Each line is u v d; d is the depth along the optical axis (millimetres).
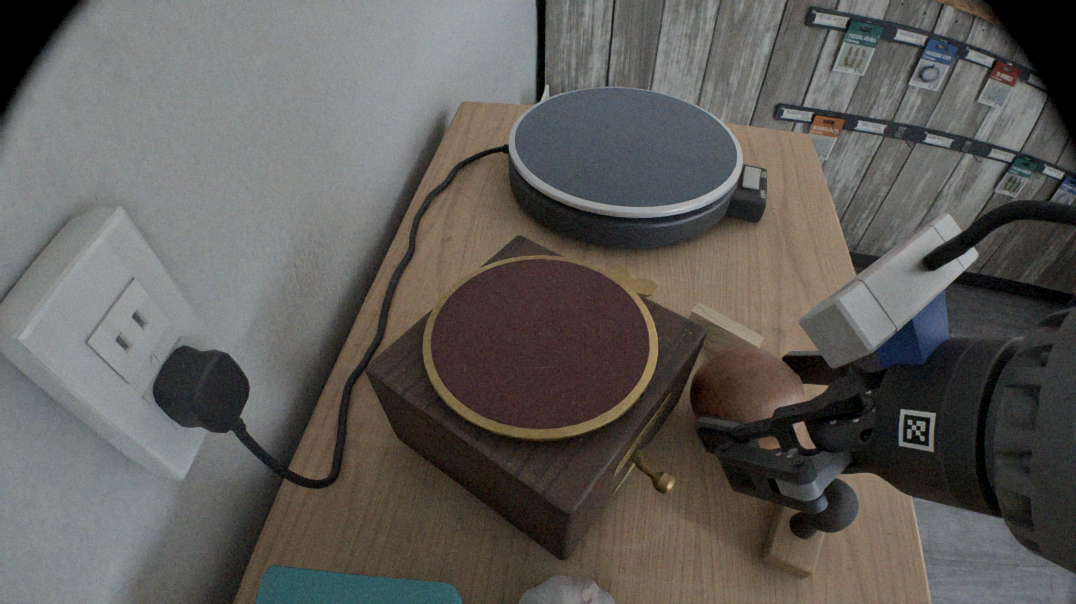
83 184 197
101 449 227
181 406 219
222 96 272
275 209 342
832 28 1078
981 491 177
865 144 1296
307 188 377
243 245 315
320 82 368
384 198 517
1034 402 150
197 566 305
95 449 223
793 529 311
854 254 1659
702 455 365
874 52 1102
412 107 551
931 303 198
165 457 231
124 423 205
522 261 328
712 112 1317
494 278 320
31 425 188
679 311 442
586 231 466
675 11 1125
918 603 303
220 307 302
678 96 1295
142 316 207
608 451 266
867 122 1239
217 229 289
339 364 414
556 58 1269
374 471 361
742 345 392
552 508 255
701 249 486
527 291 313
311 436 377
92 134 196
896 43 1070
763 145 591
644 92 558
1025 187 1264
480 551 329
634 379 276
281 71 320
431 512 344
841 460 232
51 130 175
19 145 161
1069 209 143
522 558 326
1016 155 1194
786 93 1235
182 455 243
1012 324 1558
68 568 210
